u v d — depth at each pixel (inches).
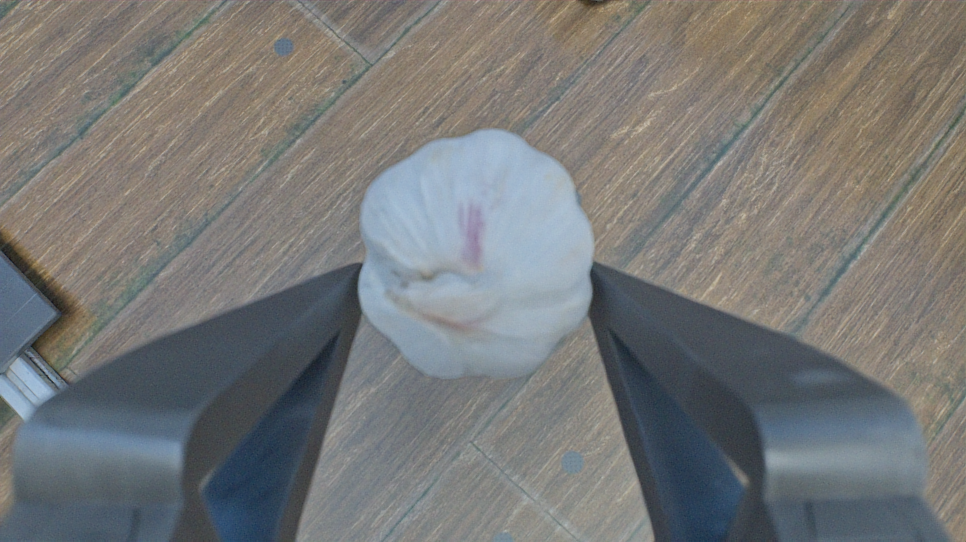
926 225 14.63
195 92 14.68
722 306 14.10
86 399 2.92
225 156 14.40
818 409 2.92
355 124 14.65
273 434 4.43
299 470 4.29
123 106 14.56
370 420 13.39
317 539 12.90
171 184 14.24
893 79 15.32
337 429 13.33
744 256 14.34
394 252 4.55
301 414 4.55
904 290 14.31
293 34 15.04
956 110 15.22
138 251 13.92
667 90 15.06
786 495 2.85
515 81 14.98
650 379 4.81
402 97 14.81
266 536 3.95
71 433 2.77
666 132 14.86
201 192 14.22
